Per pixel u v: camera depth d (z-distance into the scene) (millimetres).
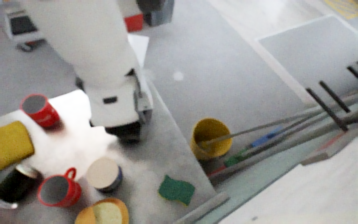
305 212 190
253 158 770
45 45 1998
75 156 628
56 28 168
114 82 250
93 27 178
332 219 144
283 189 318
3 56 1861
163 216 576
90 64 211
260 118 1898
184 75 2042
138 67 281
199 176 649
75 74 1867
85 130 676
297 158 540
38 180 579
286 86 2163
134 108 262
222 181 1544
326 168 288
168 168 649
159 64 2073
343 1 3430
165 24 2419
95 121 256
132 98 260
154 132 707
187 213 588
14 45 1775
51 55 1943
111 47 207
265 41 2516
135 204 582
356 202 151
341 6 3316
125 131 570
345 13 3209
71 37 177
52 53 1958
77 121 688
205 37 2396
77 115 699
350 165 239
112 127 571
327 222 145
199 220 509
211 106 1891
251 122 1861
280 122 800
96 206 522
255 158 757
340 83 2308
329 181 231
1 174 572
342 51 2642
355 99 533
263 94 2058
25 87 1726
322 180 249
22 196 552
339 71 2418
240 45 2410
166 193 584
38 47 1973
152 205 587
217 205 537
